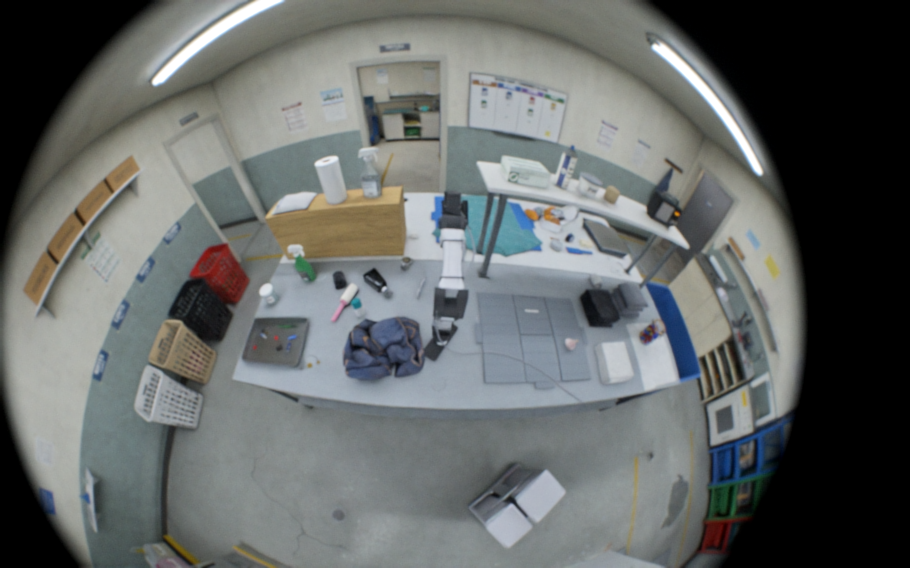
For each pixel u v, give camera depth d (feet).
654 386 2.384
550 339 3.105
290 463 4.946
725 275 2.868
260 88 4.905
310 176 9.146
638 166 5.319
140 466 3.168
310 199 3.568
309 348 3.408
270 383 3.136
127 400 3.443
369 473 4.807
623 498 3.185
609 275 3.730
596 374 2.748
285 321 3.665
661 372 2.468
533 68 3.836
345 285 3.944
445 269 1.962
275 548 3.531
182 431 5.239
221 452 4.990
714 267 3.231
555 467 4.316
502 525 2.748
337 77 5.102
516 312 3.402
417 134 16.087
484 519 3.086
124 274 3.499
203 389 6.110
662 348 2.693
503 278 3.828
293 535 3.828
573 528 3.219
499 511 2.953
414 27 3.272
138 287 4.136
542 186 2.362
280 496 4.430
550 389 2.762
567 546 2.946
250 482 4.577
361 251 4.247
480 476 4.543
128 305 3.772
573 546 2.885
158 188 4.043
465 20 2.753
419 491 4.500
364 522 4.119
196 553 2.750
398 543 3.780
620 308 3.150
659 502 2.473
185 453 4.820
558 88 4.184
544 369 2.880
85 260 1.899
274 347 3.445
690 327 4.801
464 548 3.554
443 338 3.085
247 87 4.680
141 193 3.406
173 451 4.786
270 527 3.890
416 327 3.321
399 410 4.860
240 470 4.744
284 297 3.995
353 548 3.712
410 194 5.498
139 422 3.736
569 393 2.671
